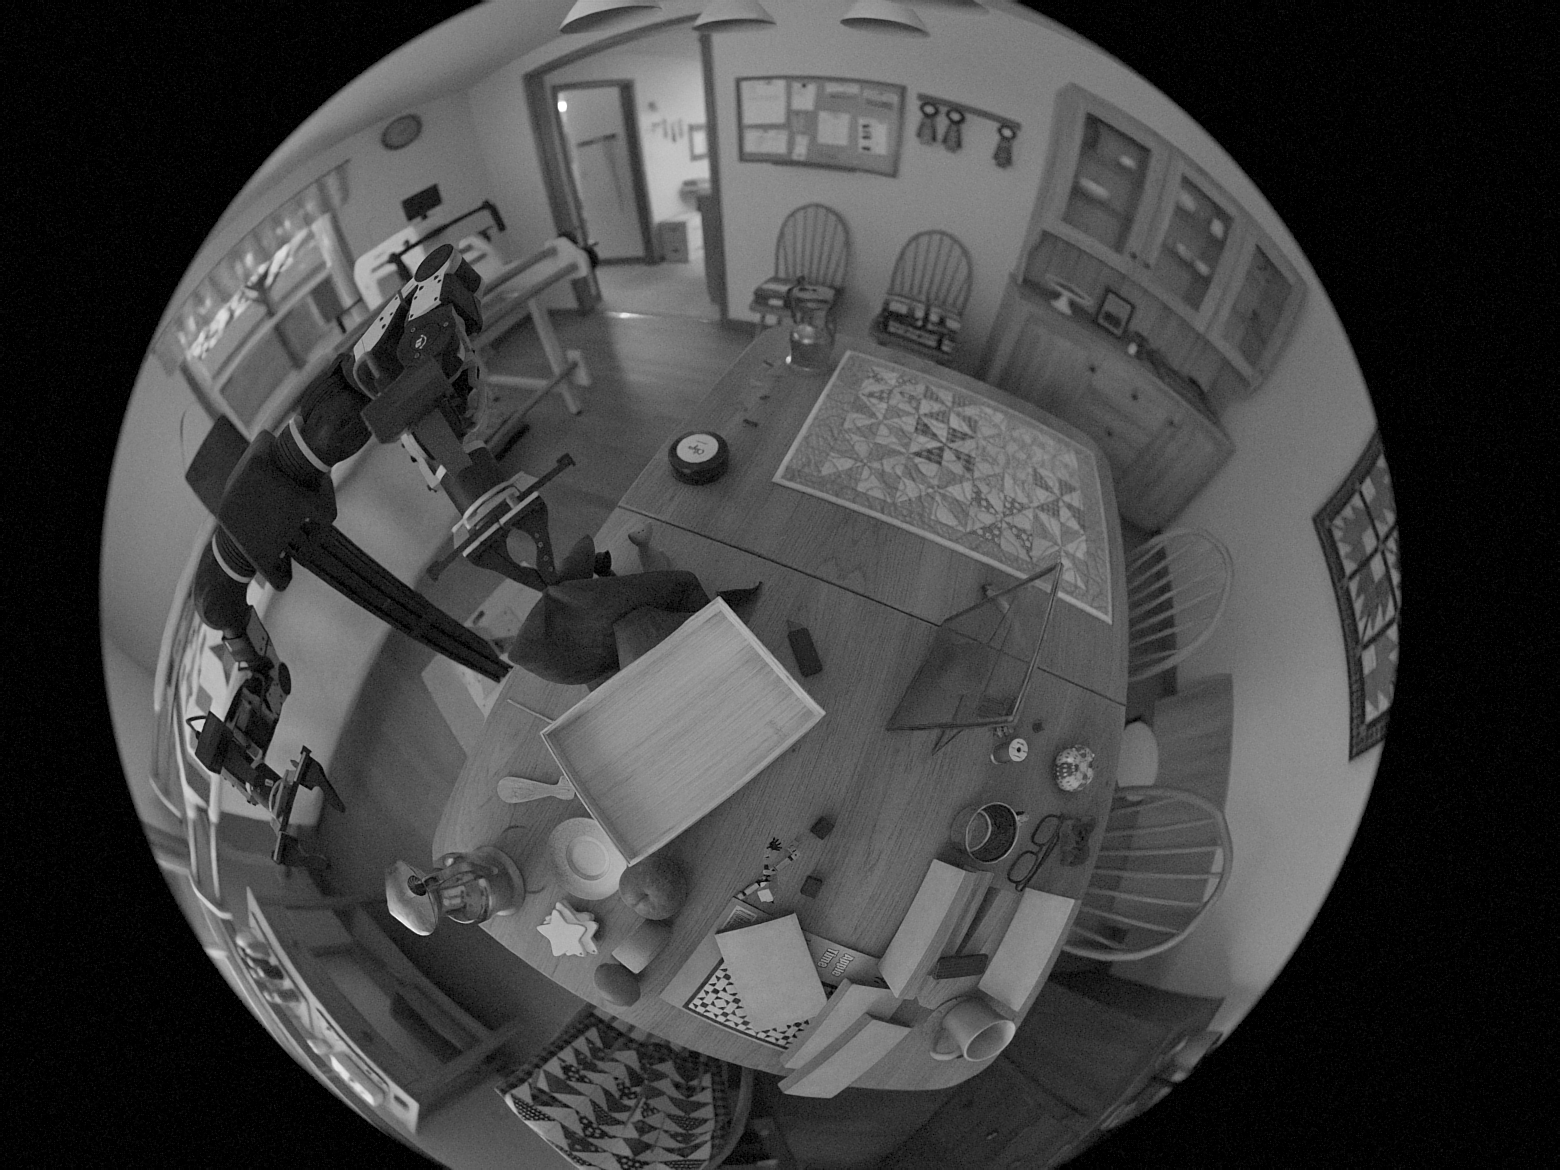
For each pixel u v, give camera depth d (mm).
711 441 708
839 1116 529
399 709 1270
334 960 455
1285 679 445
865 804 485
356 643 965
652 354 2192
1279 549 556
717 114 980
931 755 509
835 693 554
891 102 702
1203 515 1117
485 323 938
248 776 165
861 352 918
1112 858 923
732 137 1107
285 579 280
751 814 486
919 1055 283
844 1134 455
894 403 815
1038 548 646
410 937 820
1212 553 1029
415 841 1031
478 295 318
